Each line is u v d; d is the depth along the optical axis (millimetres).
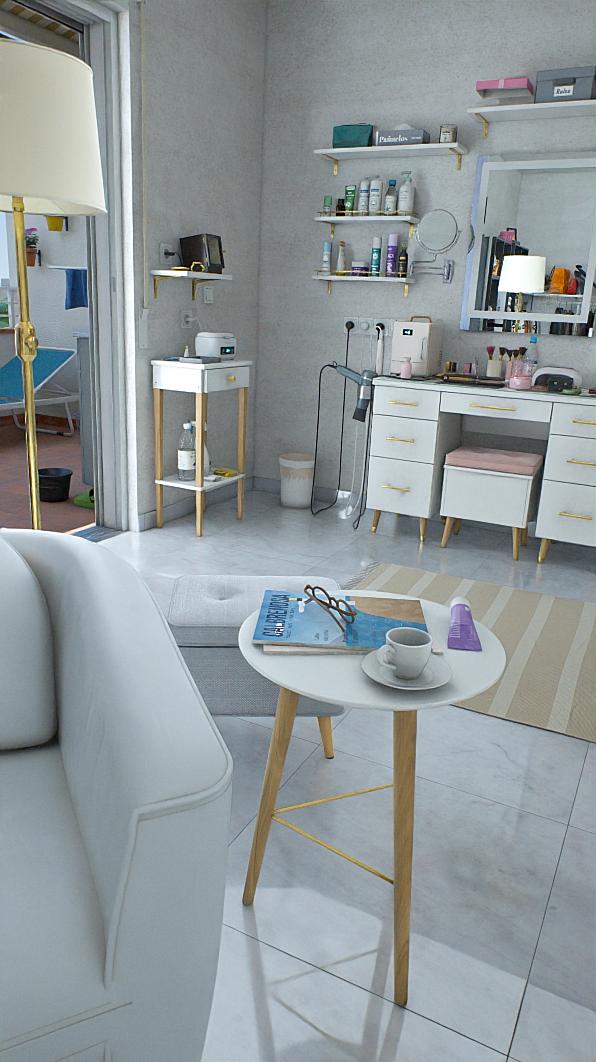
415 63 3538
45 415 6342
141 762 763
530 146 3399
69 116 1424
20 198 1540
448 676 1076
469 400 3337
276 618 1252
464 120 3499
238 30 3619
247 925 1355
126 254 3243
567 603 2932
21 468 4753
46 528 3572
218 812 774
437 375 3812
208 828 769
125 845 744
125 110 3079
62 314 6013
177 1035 828
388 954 1308
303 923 1365
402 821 1152
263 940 1325
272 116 3914
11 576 1177
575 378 3321
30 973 733
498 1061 1130
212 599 1842
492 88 3255
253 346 4239
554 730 2030
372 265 3755
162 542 3448
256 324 4228
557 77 3132
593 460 3159
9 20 3722
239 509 3859
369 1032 1166
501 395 3258
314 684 1067
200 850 771
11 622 1156
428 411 3434
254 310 4183
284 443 4340
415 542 3626
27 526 3589
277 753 1290
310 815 1654
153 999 797
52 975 741
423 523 3623
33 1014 724
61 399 5662
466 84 3459
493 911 1413
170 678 892
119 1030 789
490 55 3386
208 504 4083
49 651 1206
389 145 3539
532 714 2105
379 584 3041
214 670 1747
